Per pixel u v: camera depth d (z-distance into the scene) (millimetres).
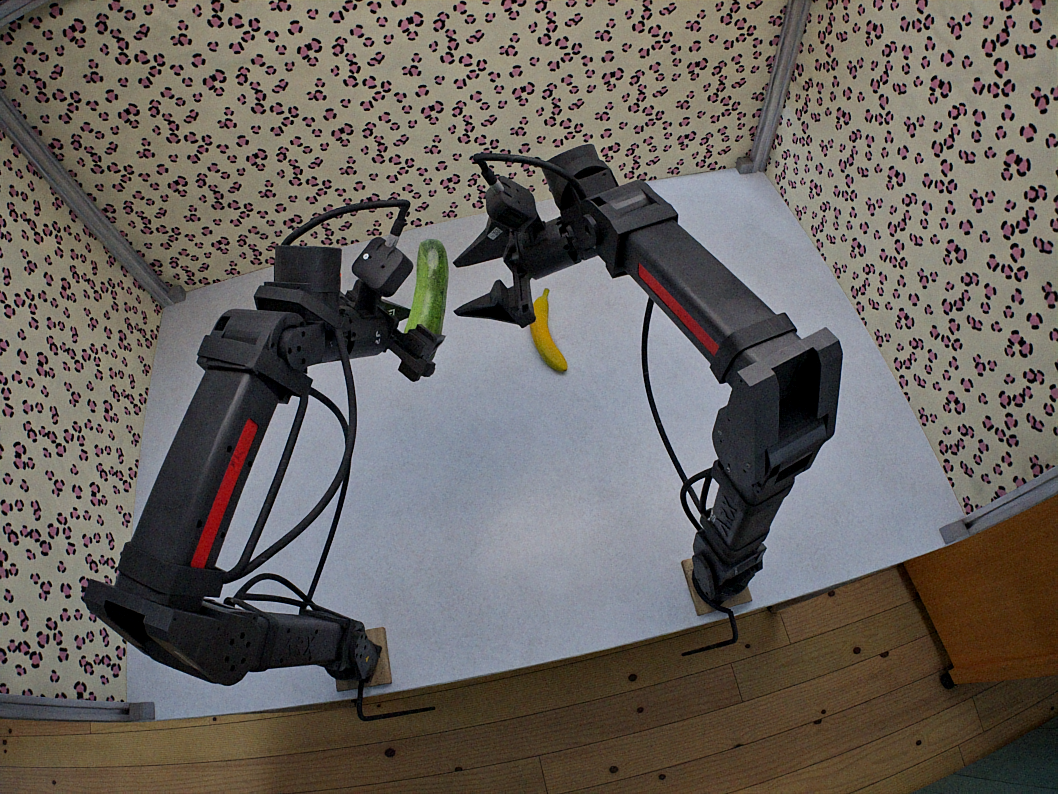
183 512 354
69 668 631
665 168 1092
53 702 557
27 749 1479
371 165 951
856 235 862
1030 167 486
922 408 799
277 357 419
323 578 792
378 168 960
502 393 908
